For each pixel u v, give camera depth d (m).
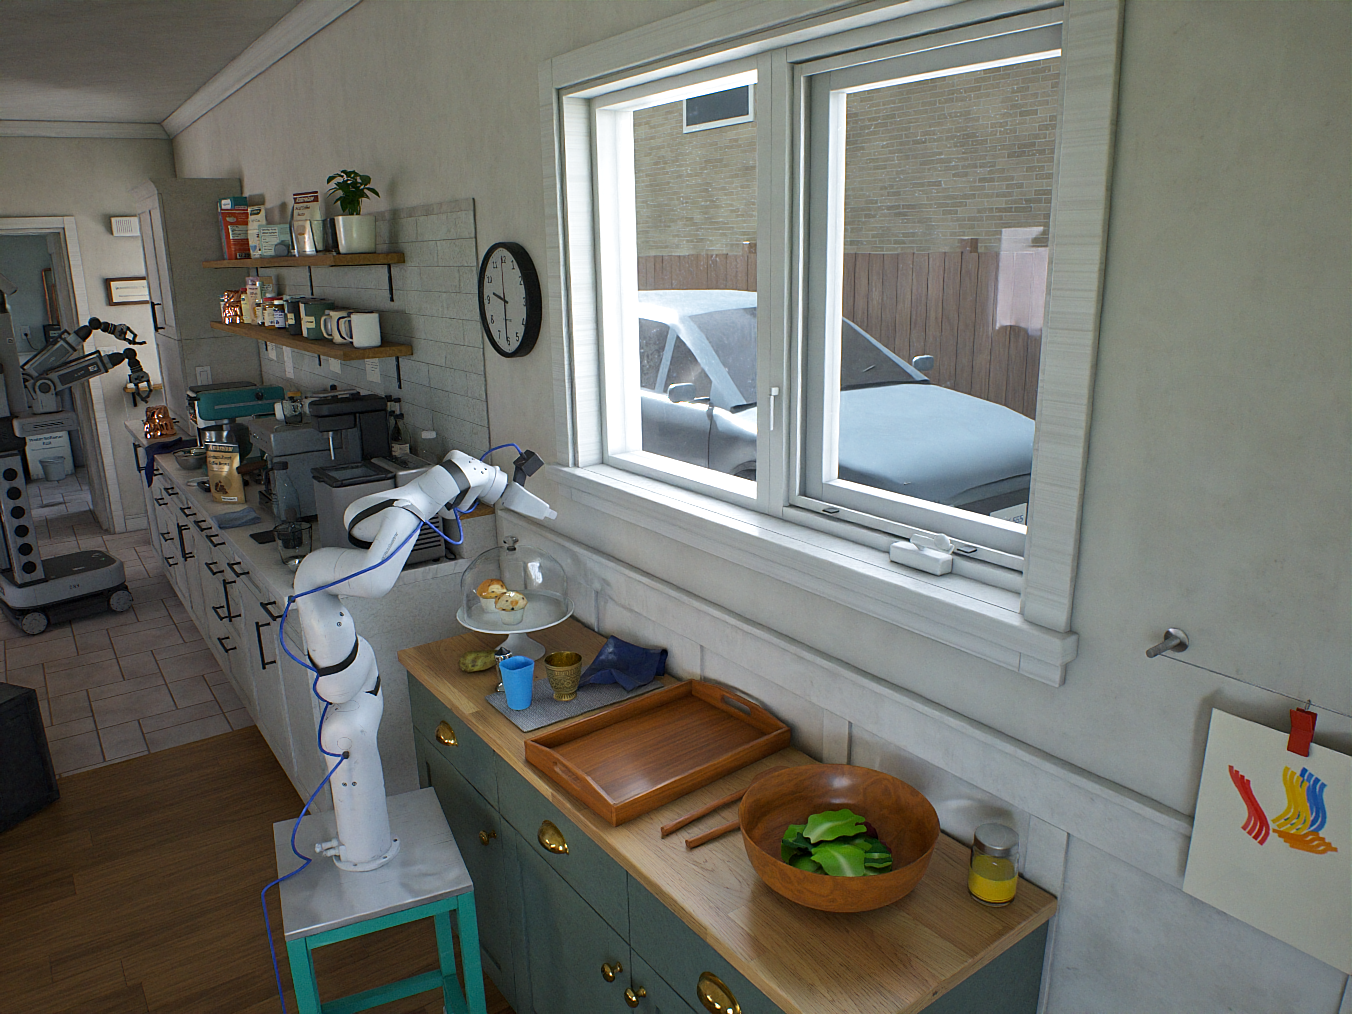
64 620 4.740
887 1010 1.186
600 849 1.616
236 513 3.291
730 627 1.951
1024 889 1.407
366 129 3.173
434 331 2.958
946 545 1.492
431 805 1.964
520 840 1.913
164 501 4.732
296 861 1.780
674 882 1.446
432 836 1.857
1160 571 1.191
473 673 2.187
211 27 3.612
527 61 2.237
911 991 1.216
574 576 2.472
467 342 2.769
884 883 1.283
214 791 3.259
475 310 2.687
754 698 1.943
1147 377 1.161
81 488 7.768
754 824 1.487
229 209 4.251
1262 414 1.057
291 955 1.596
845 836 1.462
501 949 2.133
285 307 3.876
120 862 2.862
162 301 4.964
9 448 4.432
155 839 2.981
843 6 1.441
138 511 6.482
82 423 6.580
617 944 1.630
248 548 2.945
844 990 1.221
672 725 1.915
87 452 6.654
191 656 4.390
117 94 4.920
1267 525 1.074
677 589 2.082
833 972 1.253
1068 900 1.390
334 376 3.917
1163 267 1.120
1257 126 1.005
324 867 1.762
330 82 3.393
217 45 3.922
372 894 1.685
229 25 3.596
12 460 4.465
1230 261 1.056
